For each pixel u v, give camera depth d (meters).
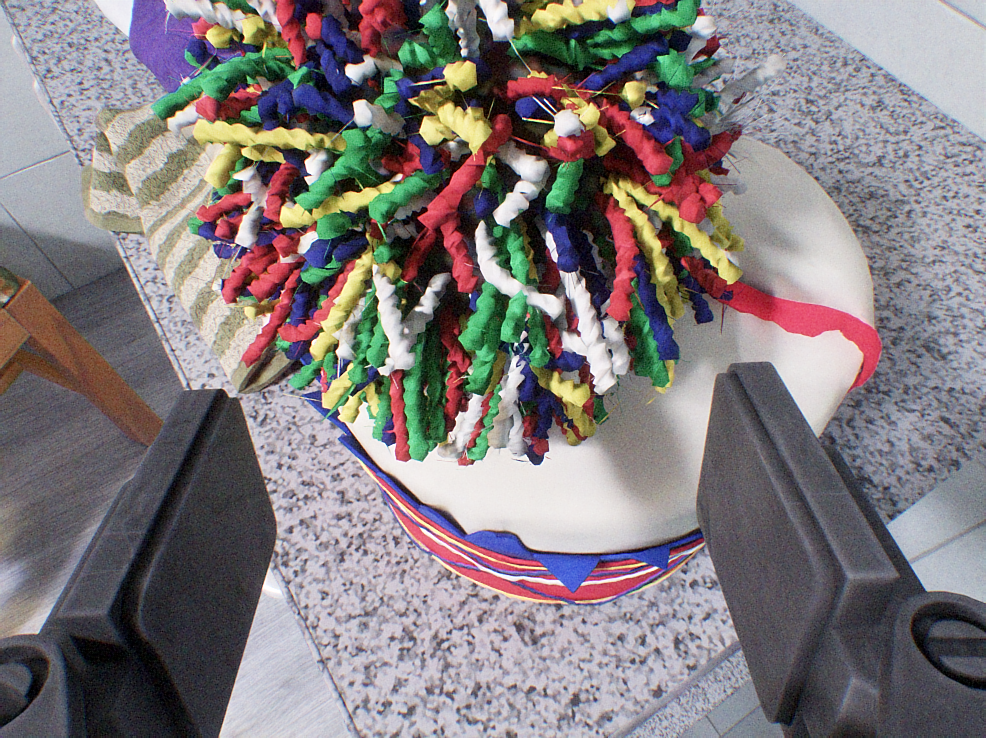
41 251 1.384
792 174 0.252
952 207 0.462
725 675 1.041
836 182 0.474
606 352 0.149
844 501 0.079
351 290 0.157
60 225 1.362
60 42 0.556
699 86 0.170
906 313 0.421
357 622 0.337
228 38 0.175
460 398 0.188
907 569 0.081
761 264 0.227
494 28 0.128
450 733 0.313
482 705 0.319
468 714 0.317
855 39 0.540
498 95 0.151
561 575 0.245
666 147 0.157
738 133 0.202
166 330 0.421
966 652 0.068
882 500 0.364
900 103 0.512
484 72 0.142
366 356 0.163
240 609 0.102
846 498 0.080
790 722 0.088
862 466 0.374
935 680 0.065
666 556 0.242
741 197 0.236
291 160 0.152
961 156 0.485
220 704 0.093
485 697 0.321
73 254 1.424
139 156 0.436
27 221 1.320
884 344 0.411
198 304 0.406
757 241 0.226
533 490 0.234
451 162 0.152
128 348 1.416
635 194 0.163
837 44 0.545
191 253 0.414
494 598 0.342
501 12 0.128
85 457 1.300
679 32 0.152
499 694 0.321
